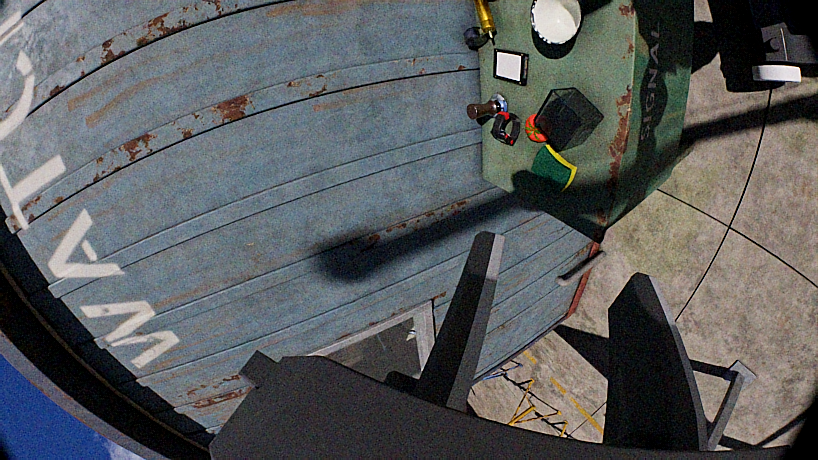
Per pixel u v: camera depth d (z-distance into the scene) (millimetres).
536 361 2463
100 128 344
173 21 329
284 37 441
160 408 671
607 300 1525
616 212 498
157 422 681
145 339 559
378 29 505
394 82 575
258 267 633
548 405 2428
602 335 1616
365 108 577
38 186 298
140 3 284
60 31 214
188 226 509
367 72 535
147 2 290
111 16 265
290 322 748
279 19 420
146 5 292
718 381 777
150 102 379
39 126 261
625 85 334
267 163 540
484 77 630
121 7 267
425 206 768
